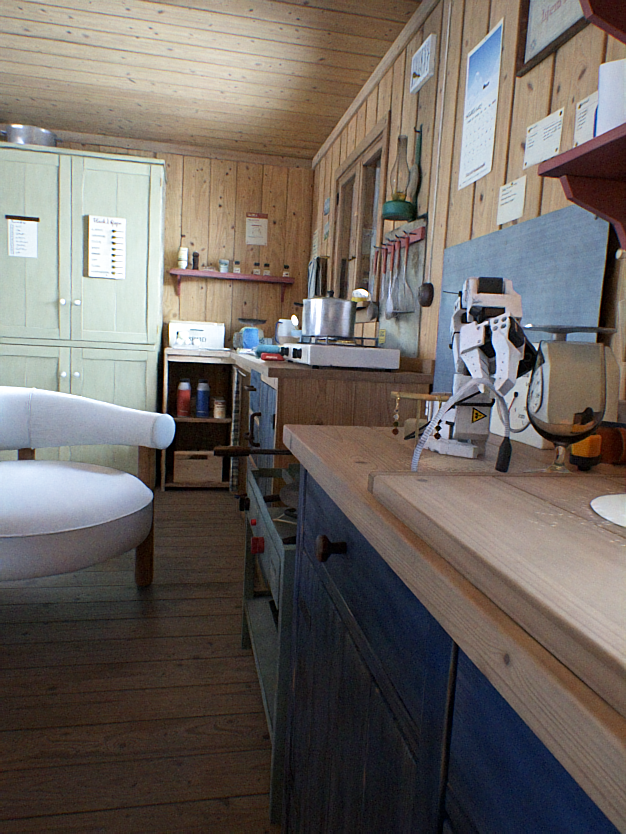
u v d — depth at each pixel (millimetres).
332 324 2236
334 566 796
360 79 2813
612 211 1065
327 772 802
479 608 341
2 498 1693
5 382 3470
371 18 2284
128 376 3602
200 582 2354
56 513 1670
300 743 985
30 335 3458
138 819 1191
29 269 3416
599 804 236
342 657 744
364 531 556
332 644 795
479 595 357
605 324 1179
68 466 2112
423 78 2111
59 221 3408
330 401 1931
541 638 298
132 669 1720
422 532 451
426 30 2152
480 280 735
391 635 572
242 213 4064
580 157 946
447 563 408
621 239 1090
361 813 652
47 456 3571
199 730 1470
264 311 4183
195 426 4194
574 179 1042
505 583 333
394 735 556
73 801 1227
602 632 270
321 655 855
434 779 460
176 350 3573
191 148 3926
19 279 3412
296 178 4104
